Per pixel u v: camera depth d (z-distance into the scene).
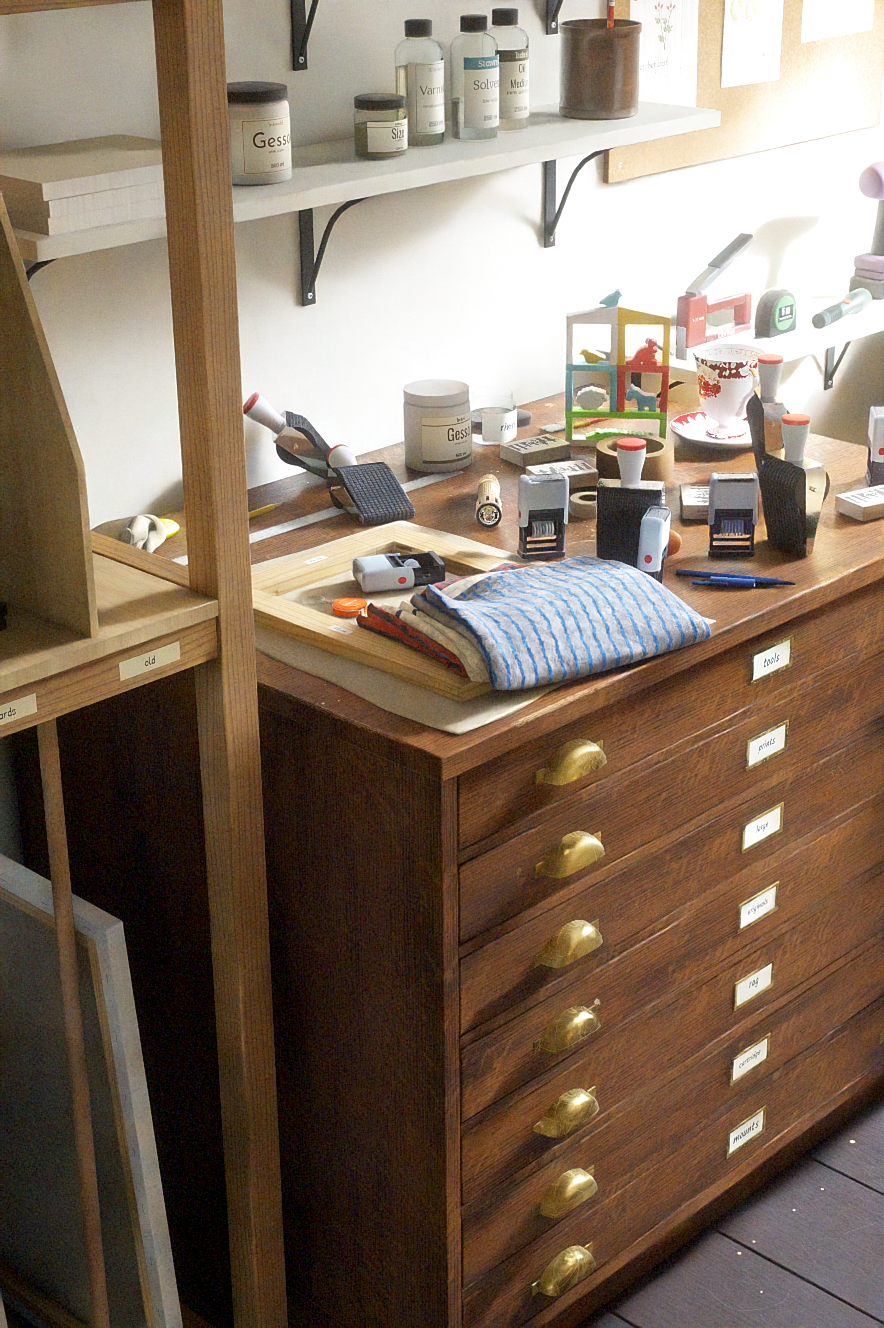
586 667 2.154
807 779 2.533
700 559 2.492
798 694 2.467
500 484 2.761
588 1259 2.424
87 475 2.597
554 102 3.025
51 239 2.190
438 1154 2.213
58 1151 2.290
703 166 3.312
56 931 2.028
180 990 2.480
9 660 1.848
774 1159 2.817
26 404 1.855
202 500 1.948
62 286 2.495
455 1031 2.158
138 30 2.476
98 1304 2.197
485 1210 2.285
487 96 2.688
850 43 3.484
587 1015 2.292
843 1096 2.825
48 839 1.987
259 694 2.177
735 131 3.326
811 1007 2.694
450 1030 2.152
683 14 3.157
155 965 2.503
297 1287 2.487
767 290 3.441
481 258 3.003
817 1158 2.865
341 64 2.716
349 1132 2.318
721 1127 2.609
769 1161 2.808
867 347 3.795
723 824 2.424
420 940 2.129
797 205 3.522
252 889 2.118
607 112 2.857
